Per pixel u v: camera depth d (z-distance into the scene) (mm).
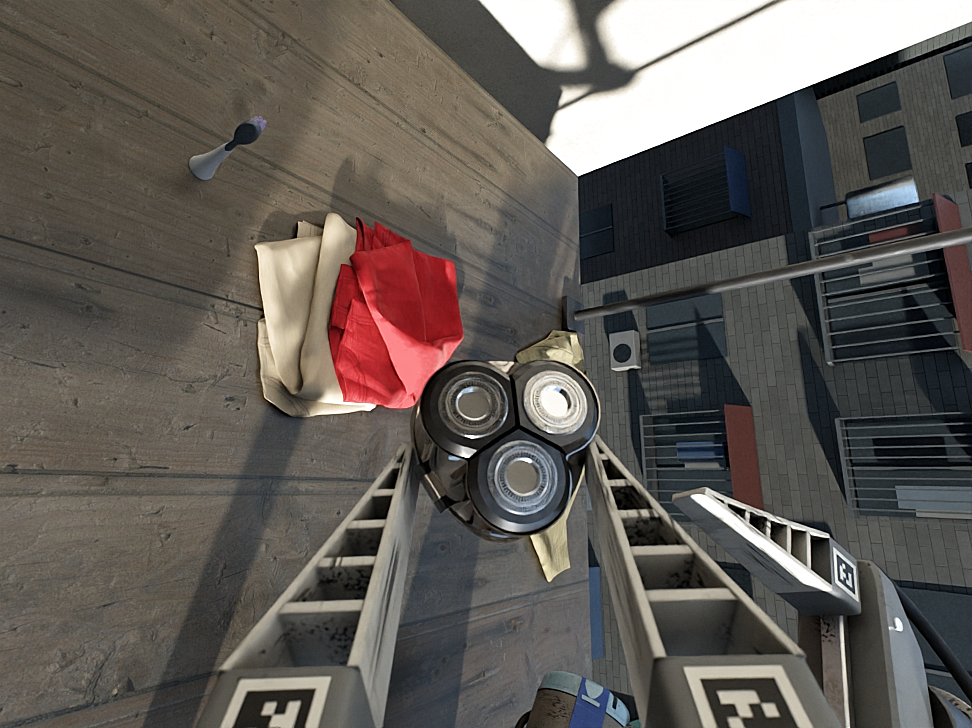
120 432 385
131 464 388
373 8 652
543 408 164
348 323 524
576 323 929
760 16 1020
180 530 407
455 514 165
